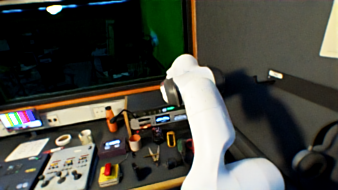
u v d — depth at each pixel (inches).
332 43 17.28
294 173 25.05
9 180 37.60
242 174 15.12
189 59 24.24
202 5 46.29
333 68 17.71
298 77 21.76
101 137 52.19
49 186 35.40
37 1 45.89
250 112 33.24
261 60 27.80
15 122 49.61
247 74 32.13
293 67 22.22
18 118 49.33
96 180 37.29
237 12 31.79
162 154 42.68
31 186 36.23
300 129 22.78
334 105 18.04
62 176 37.27
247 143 34.13
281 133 26.21
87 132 49.99
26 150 50.01
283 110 25.07
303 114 21.96
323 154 20.31
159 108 46.52
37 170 39.28
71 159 41.31
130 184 35.44
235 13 32.45
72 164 39.90
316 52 19.08
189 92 18.40
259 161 16.36
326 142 19.72
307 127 21.72
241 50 32.66
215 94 17.63
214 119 16.43
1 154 49.65
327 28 17.50
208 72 21.92
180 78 21.98
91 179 37.58
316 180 21.80
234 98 38.33
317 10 18.28
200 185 14.58
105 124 59.13
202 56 52.83
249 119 33.97
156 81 61.26
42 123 51.47
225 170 15.18
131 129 47.83
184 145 40.98
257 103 30.68
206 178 14.71
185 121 50.33
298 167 18.94
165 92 22.08
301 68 21.15
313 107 20.50
